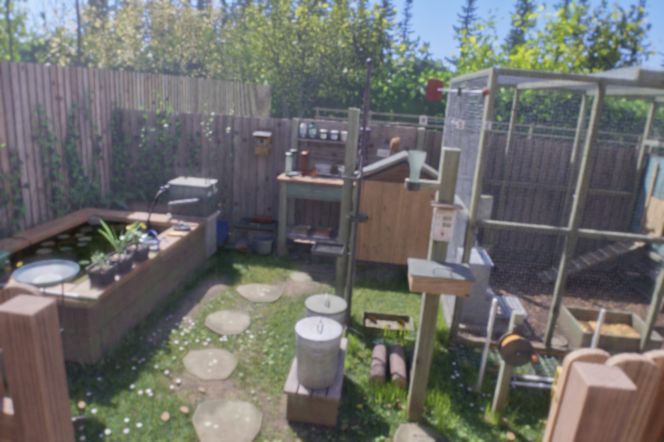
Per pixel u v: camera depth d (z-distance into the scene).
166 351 3.013
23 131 3.932
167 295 3.729
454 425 2.474
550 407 2.617
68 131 4.479
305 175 4.838
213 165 5.331
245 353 3.044
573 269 4.533
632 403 0.693
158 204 5.188
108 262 2.849
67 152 4.468
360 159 2.827
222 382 2.702
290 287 4.096
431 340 2.354
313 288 4.125
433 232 2.179
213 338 3.201
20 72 3.803
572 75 2.767
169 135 5.219
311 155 5.083
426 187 2.147
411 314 3.755
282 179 4.605
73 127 4.524
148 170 5.421
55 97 4.284
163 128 5.230
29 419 0.850
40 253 3.487
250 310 3.637
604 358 0.813
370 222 3.244
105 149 5.193
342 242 3.376
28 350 0.805
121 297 3.017
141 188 5.298
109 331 2.901
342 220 3.332
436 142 4.963
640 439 0.863
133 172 5.297
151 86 6.104
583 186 2.932
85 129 4.802
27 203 4.061
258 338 3.231
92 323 2.707
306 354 2.310
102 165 5.175
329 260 4.861
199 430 2.295
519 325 2.346
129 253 3.259
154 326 3.294
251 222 5.226
